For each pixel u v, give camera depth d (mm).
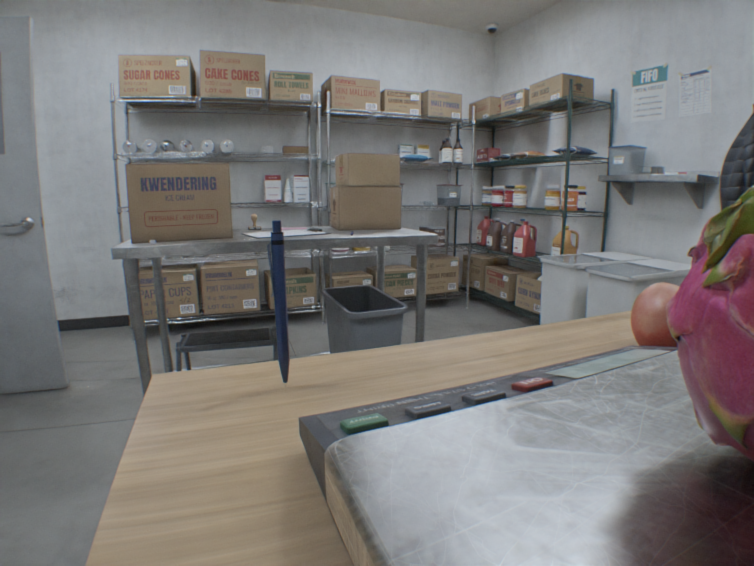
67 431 1750
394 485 135
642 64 2498
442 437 163
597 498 124
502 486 133
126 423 1859
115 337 3039
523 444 156
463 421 175
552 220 3483
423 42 3734
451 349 429
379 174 1865
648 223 2606
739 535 100
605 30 2734
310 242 1512
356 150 3721
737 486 121
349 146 3691
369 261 3971
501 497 127
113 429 1800
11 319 1991
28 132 1868
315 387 343
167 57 2677
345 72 3548
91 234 3098
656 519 112
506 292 3566
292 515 199
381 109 3437
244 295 3205
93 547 168
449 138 3637
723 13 1929
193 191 1455
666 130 2405
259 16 3211
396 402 267
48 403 1989
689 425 162
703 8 2033
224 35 3152
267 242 1458
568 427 167
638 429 162
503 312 3782
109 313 3255
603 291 2159
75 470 1484
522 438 161
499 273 3656
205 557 170
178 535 181
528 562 101
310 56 3419
